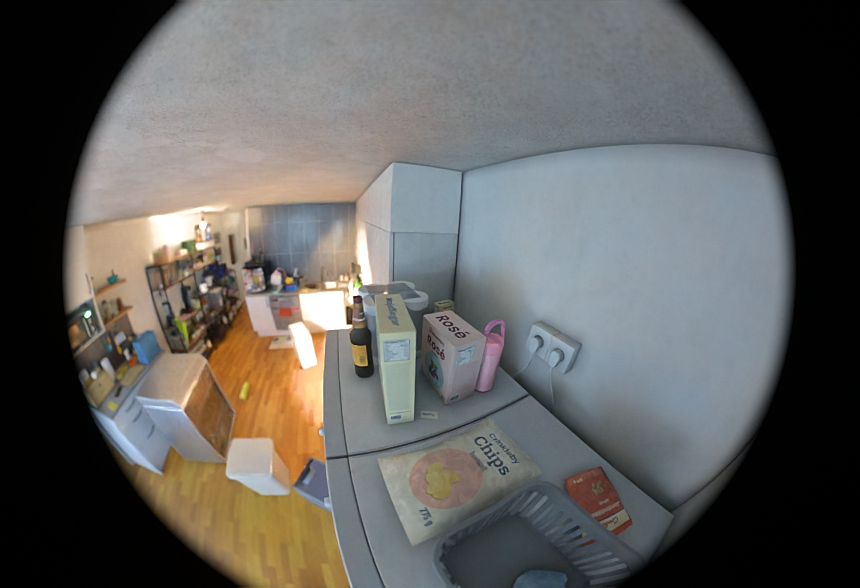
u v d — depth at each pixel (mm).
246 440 946
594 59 114
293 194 1825
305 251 3639
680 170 179
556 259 513
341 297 3578
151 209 769
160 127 120
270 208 3146
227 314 2982
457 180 915
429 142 541
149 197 463
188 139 221
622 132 240
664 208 231
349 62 183
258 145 416
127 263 748
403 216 865
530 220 591
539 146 452
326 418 420
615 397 317
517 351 660
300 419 1776
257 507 625
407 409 436
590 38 87
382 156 700
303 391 2207
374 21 115
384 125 420
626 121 202
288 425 1643
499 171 695
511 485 241
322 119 352
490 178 748
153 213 992
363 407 481
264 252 3292
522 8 82
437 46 161
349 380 575
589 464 265
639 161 260
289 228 3401
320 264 3823
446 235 967
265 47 107
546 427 408
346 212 3775
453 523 183
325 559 423
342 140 503
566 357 437
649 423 215
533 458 326
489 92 257
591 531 82
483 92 260
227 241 3551
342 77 216
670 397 189
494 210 747
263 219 3136
